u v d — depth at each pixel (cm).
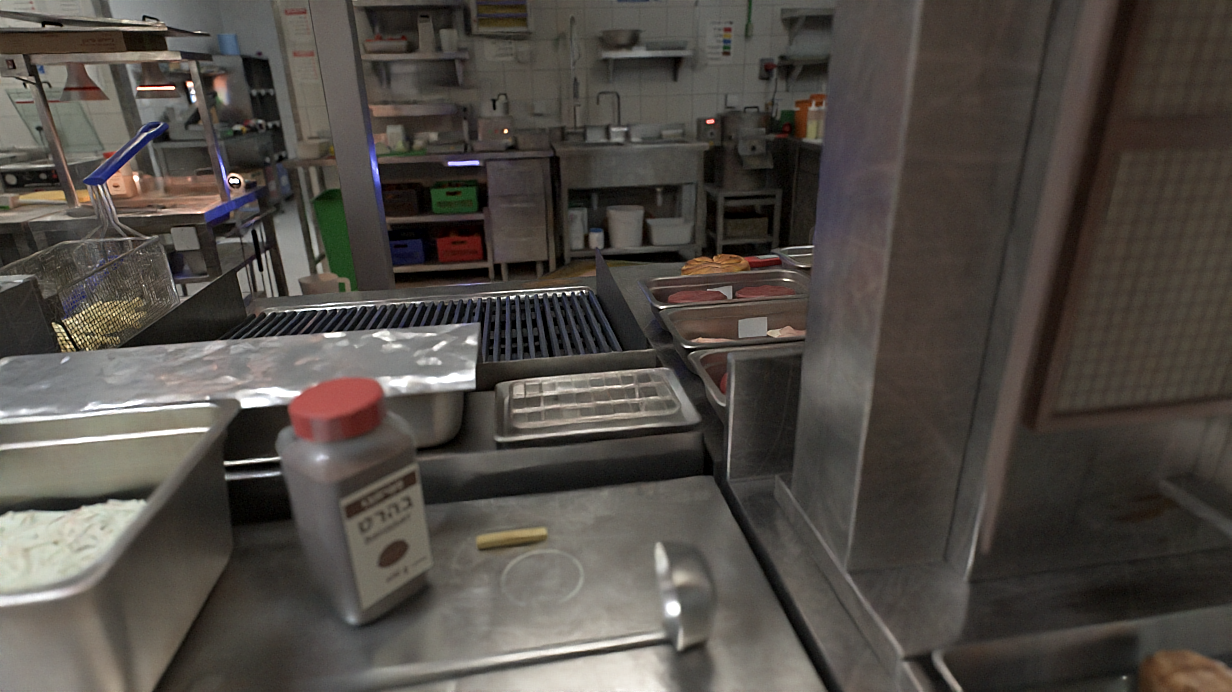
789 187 477.8
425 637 53.9
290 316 133.3
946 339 48.3
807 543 62.4
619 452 75.3
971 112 42.4
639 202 524.5
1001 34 40.9
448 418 72.4
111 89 445.0
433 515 69.1
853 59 47.4
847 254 50.5
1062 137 36.5
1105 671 48.2
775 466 73.4
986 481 46.1
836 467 55.1
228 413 59.3
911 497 53.2
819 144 422.6
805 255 146.4
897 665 48.0
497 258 459.2
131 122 453.5
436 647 52.9
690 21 482.0
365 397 52.0
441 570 61.3
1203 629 49.2
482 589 58.8
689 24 482.6
